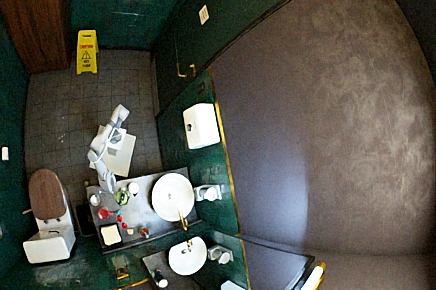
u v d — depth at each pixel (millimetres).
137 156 1965
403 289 157
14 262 402
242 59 871
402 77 282
